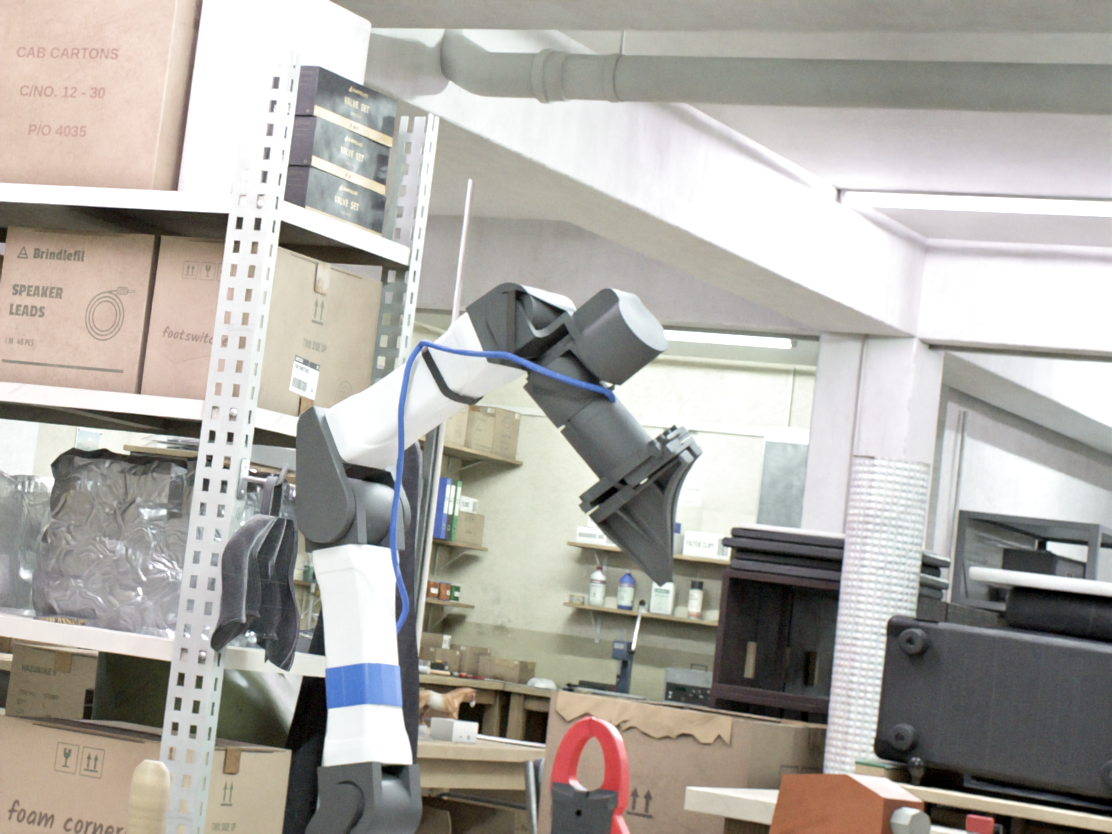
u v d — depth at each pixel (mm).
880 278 9977
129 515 5076
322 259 5408
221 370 4926
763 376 15397
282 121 4839
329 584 2648
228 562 4665
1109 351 10019
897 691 3915
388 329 5319
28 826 4997
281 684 5651
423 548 9408
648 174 8201
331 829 2583
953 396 12043
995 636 3862
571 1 5378
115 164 5055
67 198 5038
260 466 8540
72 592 5105
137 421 5425
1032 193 9186
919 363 10388
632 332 2466
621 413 2506
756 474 15335
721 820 4222
